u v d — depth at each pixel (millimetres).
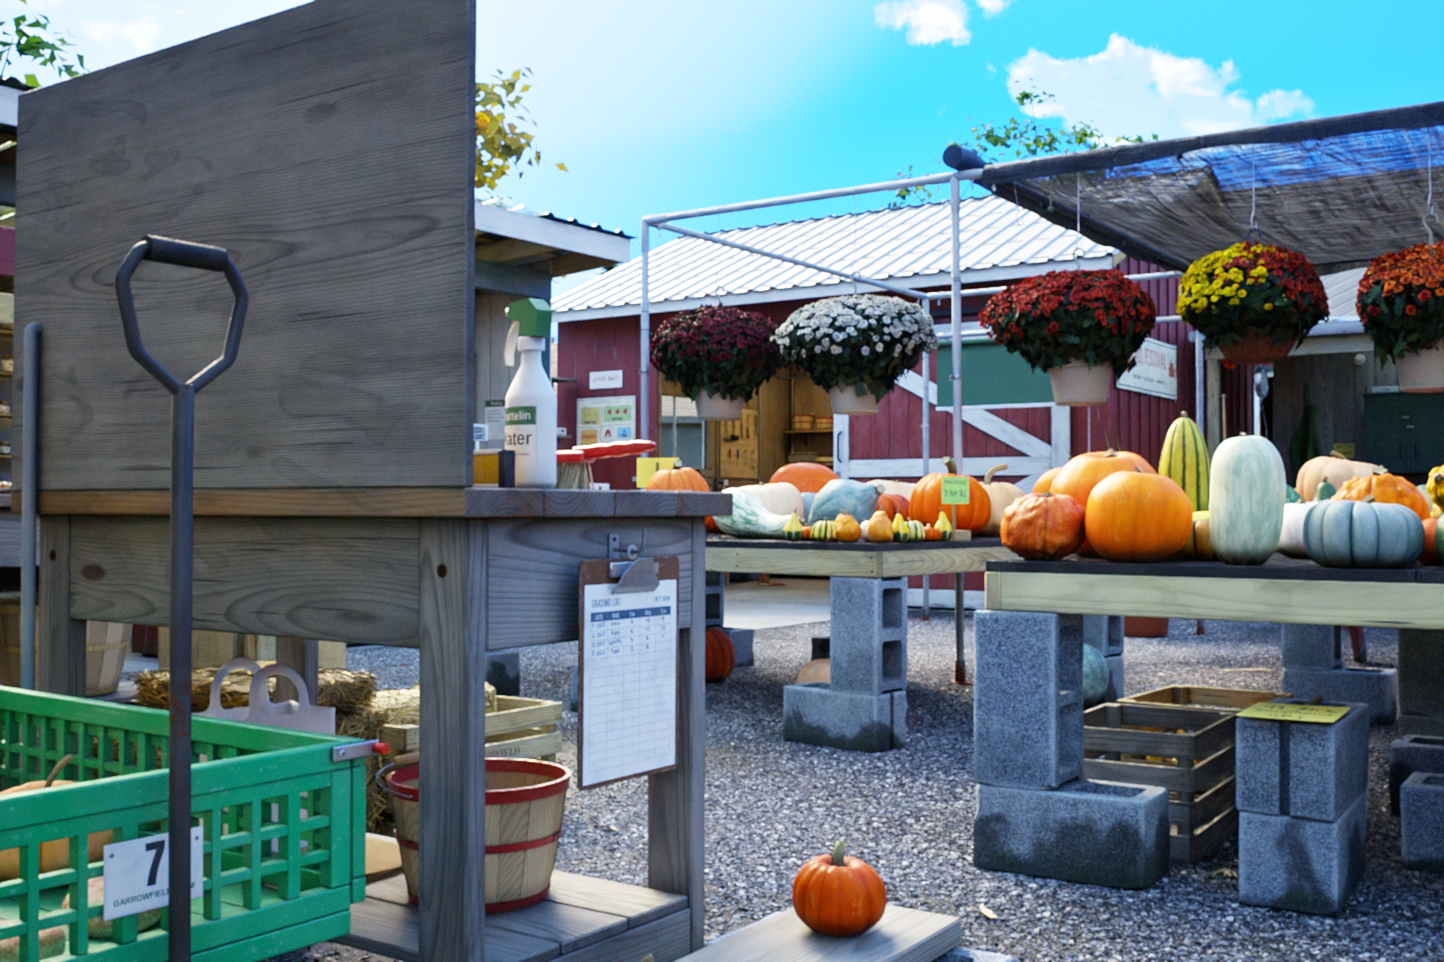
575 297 13865
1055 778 3175
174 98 2152
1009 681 3230
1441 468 2881
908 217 13712
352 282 1911
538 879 2156
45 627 2396
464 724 1827
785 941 1948
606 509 2013
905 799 4049
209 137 2099
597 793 4143
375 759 3336
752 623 10229
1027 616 3209
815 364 6897
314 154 1961
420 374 1833
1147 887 3077
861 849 3440
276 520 2055
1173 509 3105
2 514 4140
